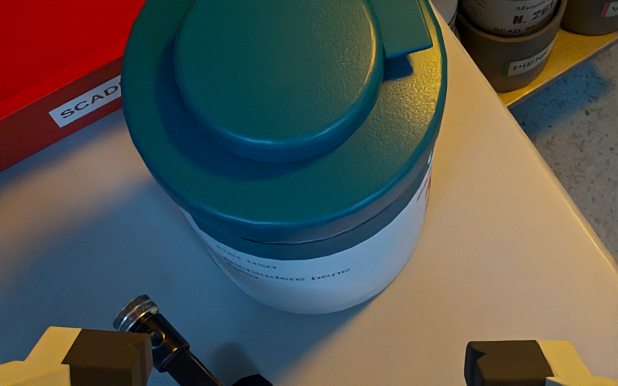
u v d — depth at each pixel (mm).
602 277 505
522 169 524
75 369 134
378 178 350
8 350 484
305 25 352
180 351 372
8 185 514
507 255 508
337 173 350
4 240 503
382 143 354
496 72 1145
